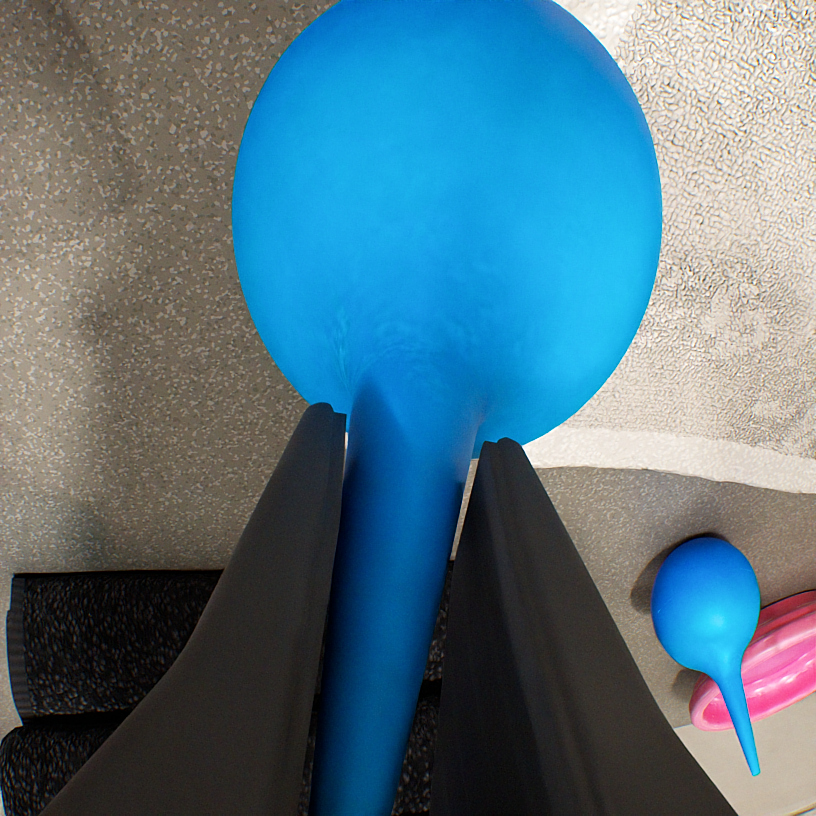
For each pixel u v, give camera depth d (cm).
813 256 26.2
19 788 26.8
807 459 35.4
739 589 35.8
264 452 29.0
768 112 21.9
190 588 31.8
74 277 22.4
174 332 24.6
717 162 22.9
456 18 8.4
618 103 8.9
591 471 33.3
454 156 8.0
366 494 6.5
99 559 31.6
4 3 16.5
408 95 8.1
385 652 5.5
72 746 28.1
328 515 5.6
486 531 6.4
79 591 30.8
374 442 6.8
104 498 29.2
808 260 26.3
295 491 5.6
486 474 6.7
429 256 7.9
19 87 18.1
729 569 36.2
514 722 5.0
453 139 8.0
